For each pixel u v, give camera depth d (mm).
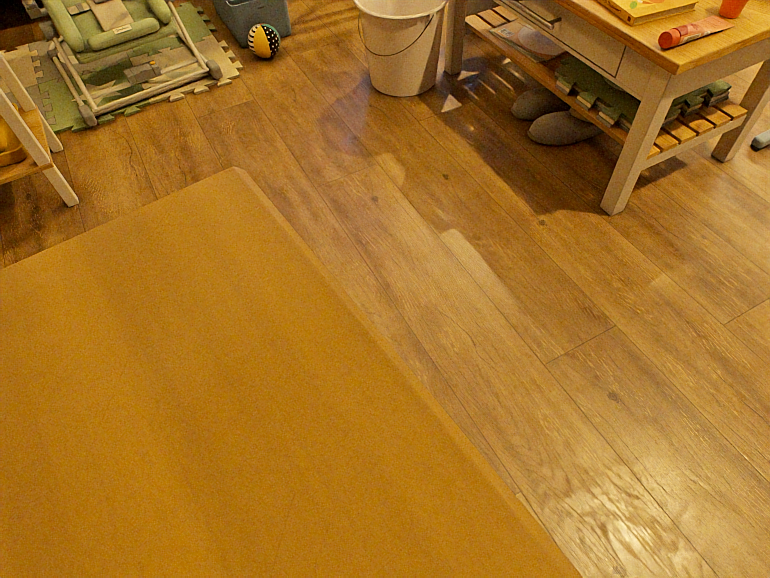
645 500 909
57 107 1666
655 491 917
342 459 52
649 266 1212
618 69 1125
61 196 1373
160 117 1631
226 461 52
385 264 1245
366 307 1173
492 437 985
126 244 70
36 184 1464
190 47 1694
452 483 50
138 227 72
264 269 67
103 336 62
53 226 1363
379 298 1187
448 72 1713
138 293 65
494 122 1554
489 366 1074
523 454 964
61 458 53
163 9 1587
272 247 69
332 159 1482
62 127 1602
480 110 1592
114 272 68
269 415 55
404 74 1580
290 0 2063
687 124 1266
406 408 55
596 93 1303
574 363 1071
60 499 51
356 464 52
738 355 1068
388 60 1549
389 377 57
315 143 1527
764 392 1019
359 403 55
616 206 1284
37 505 50
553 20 1198
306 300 64
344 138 1536
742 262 1209
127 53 1848
